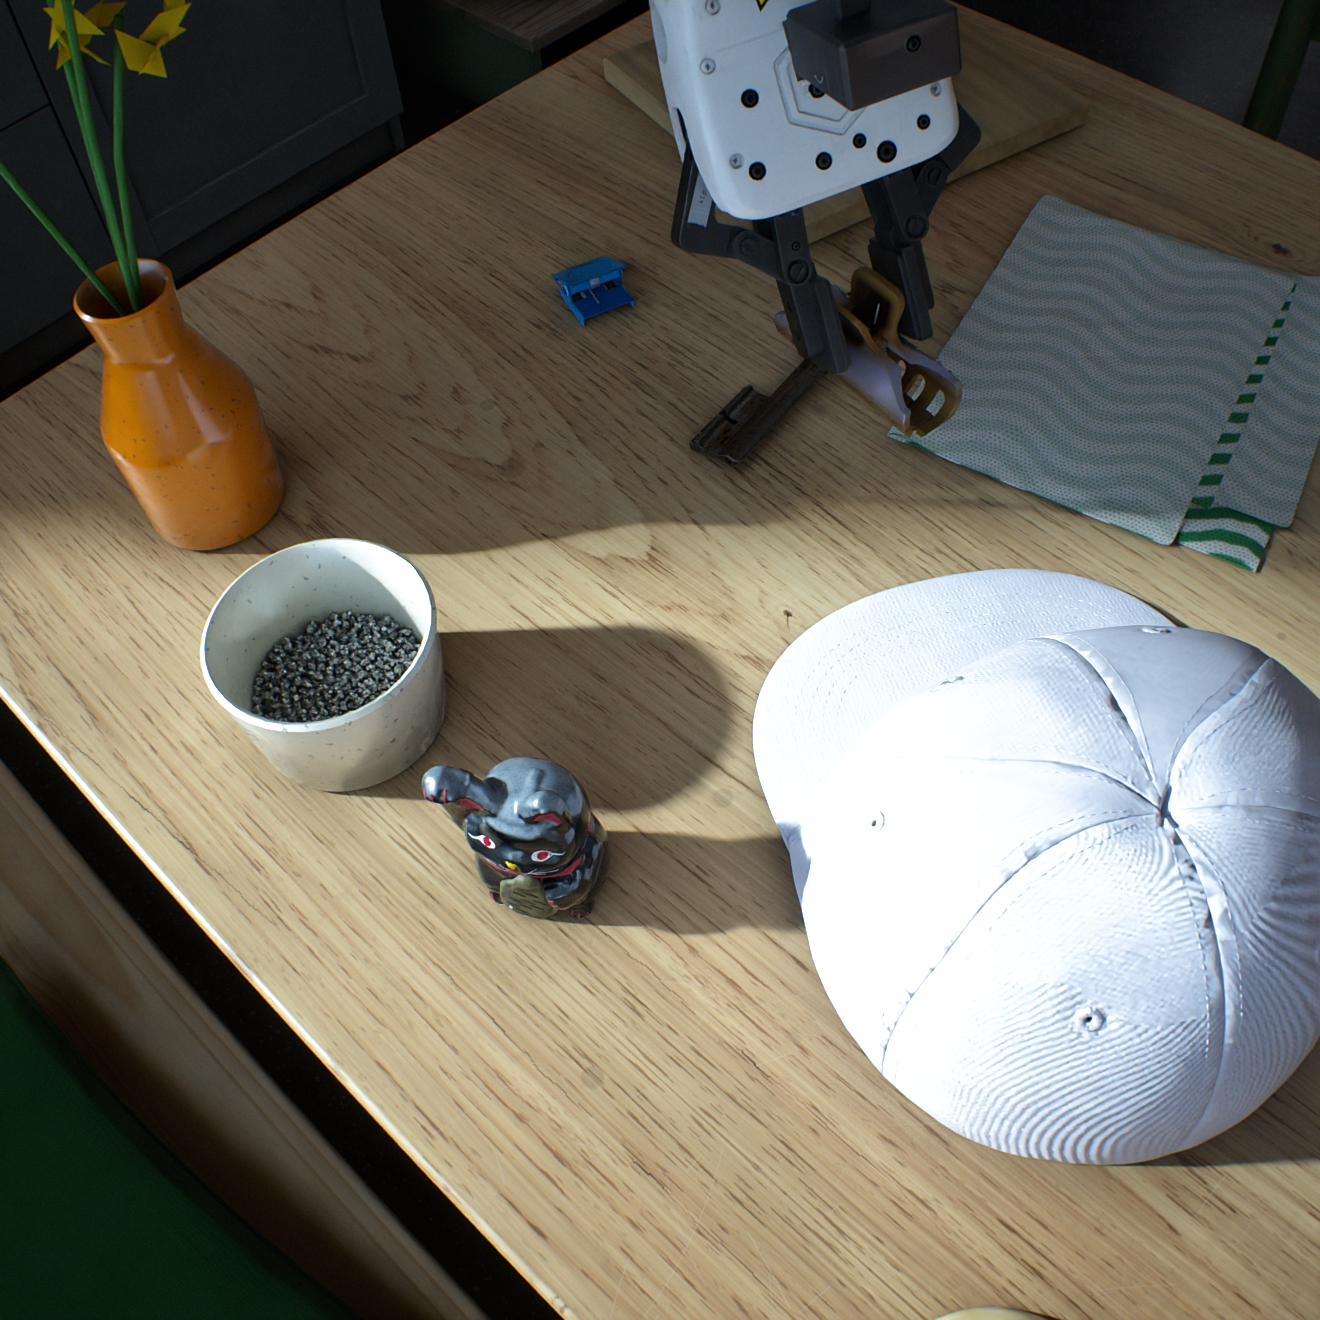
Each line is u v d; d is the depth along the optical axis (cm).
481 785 44.8
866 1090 45.3
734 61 47.0
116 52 44.8
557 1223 43.3
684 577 58.2
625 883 50.2
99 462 64.2
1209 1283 41.0
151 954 81.0
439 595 58.3
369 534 60.5
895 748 41.7
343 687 53.4
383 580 53.7
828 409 63.4
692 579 58.1
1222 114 198.9
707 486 61.0
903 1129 44.4
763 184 49.1
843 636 55.3
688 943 48.7
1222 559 57.1
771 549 58.8
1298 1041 39.6
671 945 48.7
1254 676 41.4
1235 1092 39.6
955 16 41.4
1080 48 210.6
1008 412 62.1
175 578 59.7
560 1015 47.4
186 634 57.9
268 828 52.3
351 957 49.0
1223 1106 40.1
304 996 48.2
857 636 55.2
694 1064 46.1
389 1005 47.9
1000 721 40.6
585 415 64.0
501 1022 47.3
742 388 64.5
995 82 75.6
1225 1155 43.2
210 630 50.7
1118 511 58.7
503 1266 111.9
